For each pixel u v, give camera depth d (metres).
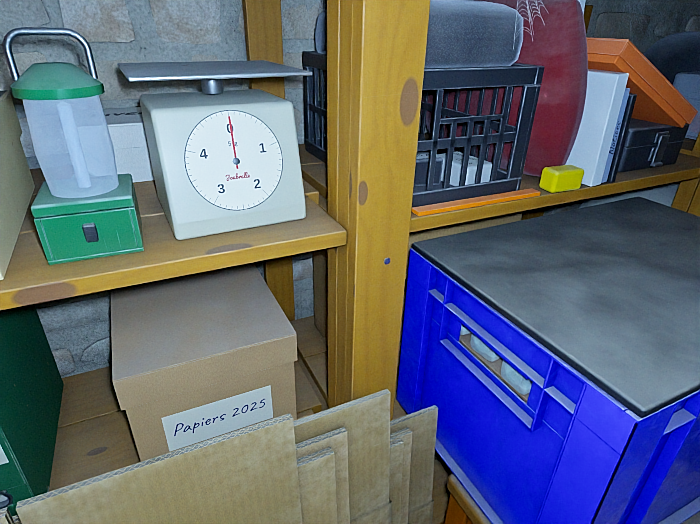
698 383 0.397
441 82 0.509
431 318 0.656
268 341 0.660
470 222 0.823
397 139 0.463
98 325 0.895
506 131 0.634
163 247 0.466
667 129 0.734
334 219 0.545
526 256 0.607
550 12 0.563
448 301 0.597
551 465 0.490
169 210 0.472
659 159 0.746
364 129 0.442
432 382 0.687
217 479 0.397
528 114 0.584
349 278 0.535
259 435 0.400
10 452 0.559
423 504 0.642
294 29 0.809
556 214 0.744
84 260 0.438
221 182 0.482
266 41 0.764
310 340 0.980
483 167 0.622
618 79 0.595
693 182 0.852
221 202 0.485
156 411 0.634
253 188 0.498
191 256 0.450
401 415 0.797
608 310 0.495
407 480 0.591
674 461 0.507
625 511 0.509
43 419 0.697
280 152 0.504
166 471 0.373
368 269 0.522
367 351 0.581
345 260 0.538
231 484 0.406
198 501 0.397
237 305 0.737
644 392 0.385
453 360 0.624
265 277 0.976
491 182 0.609
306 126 0.794
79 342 0.893
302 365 0.937
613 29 1.130
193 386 0.637
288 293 1.009
